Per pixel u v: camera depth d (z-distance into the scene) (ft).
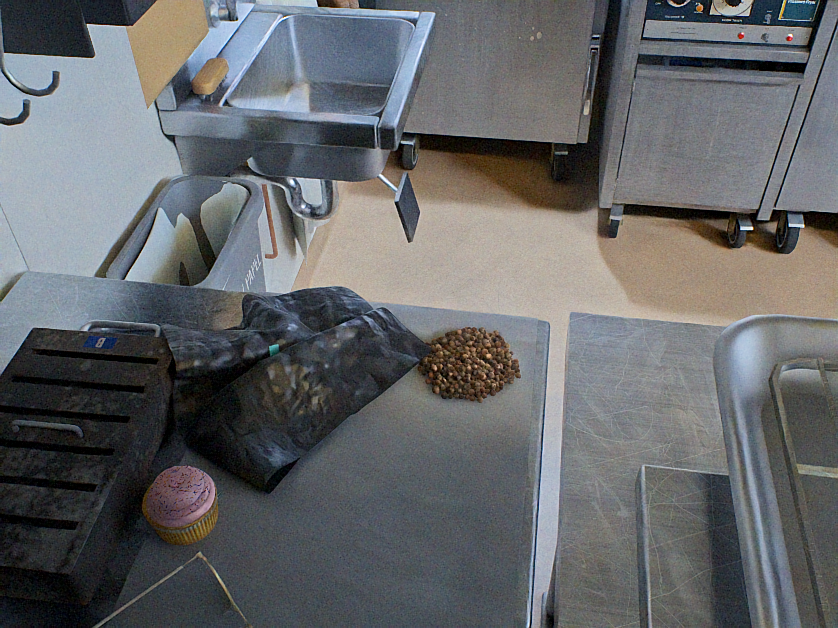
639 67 6.645
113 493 2.262
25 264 3.327
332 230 8.233
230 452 2.430
